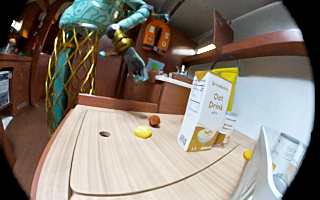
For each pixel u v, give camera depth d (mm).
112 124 287
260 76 426
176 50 1346
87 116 283
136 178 125
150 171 147
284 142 64
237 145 292
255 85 463
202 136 224
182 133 257
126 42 274
